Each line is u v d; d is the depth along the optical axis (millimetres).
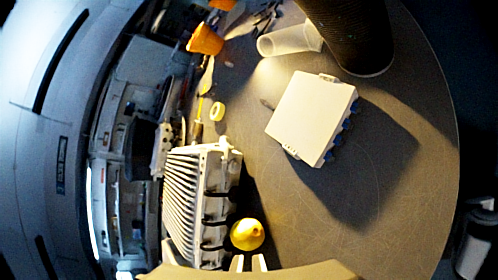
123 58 2210
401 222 93
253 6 464
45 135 1065
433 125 80
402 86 115
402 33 101
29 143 620
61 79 1229
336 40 124
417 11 321
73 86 1469
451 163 55
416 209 83
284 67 284
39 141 892
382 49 104
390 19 111
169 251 402
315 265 53
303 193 208
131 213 2309
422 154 90
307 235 184
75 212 1410
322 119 182
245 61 407
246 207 292
